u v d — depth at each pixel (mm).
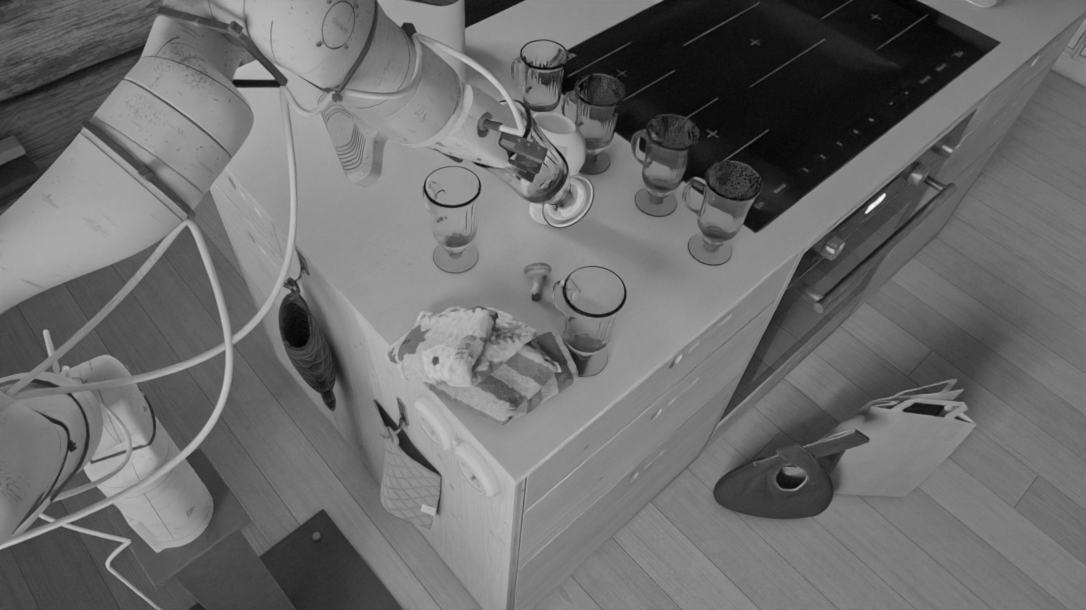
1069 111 2857
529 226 1174
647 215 1196
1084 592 1765
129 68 2091
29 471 385
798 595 1746
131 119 399
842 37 1507
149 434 811
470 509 1229
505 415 940
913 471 1788
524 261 1131
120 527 1005
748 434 1993
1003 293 2307
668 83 1398
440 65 576
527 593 1469
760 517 1857
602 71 1414
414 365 979
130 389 779
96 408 617
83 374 766
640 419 1212
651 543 1810
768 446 1973
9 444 382
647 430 1294
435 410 1058
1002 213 2515
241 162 1240
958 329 2219
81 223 392
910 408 1743
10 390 442
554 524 1262
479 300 1085
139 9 2016
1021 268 2371
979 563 1802
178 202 418
